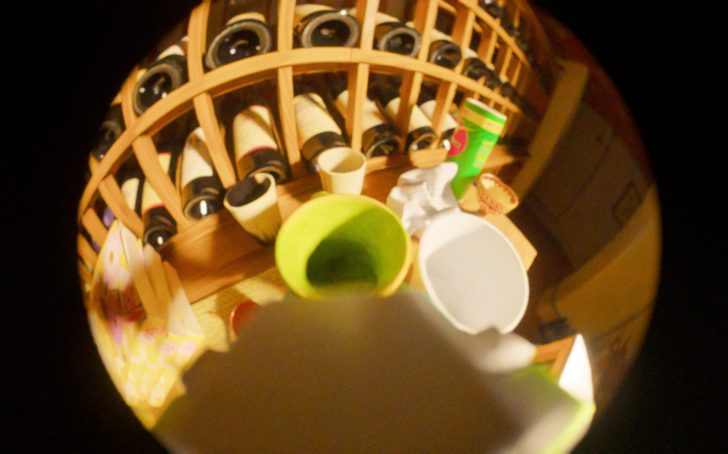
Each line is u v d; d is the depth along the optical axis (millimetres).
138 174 116
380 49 146
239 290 171
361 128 251
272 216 180
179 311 111
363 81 184
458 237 164
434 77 241
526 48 134
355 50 132
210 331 135
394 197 238
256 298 170
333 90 288
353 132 251
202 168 166
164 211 143
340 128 323
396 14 223
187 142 160
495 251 149
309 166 251
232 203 166
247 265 195
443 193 269
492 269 154
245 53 83
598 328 411
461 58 175
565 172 1209
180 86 55
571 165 1084
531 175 821
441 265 196
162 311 79
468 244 166
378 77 433
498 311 124
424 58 176
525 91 338
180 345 90
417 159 367
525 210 1858
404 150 359
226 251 200
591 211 996
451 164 245
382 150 323
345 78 381
